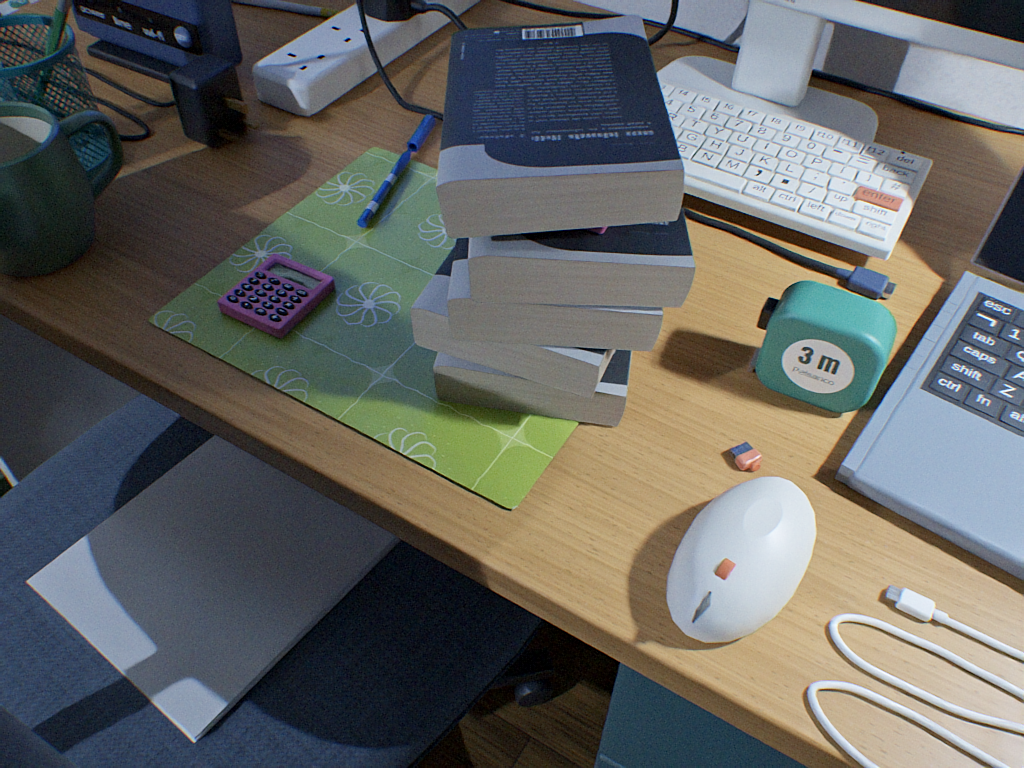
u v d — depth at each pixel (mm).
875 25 629
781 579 422
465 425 515
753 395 538
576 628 447
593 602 442
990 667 423
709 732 492
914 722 405
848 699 411
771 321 505
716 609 415
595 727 1141
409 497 482
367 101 756
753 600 417
